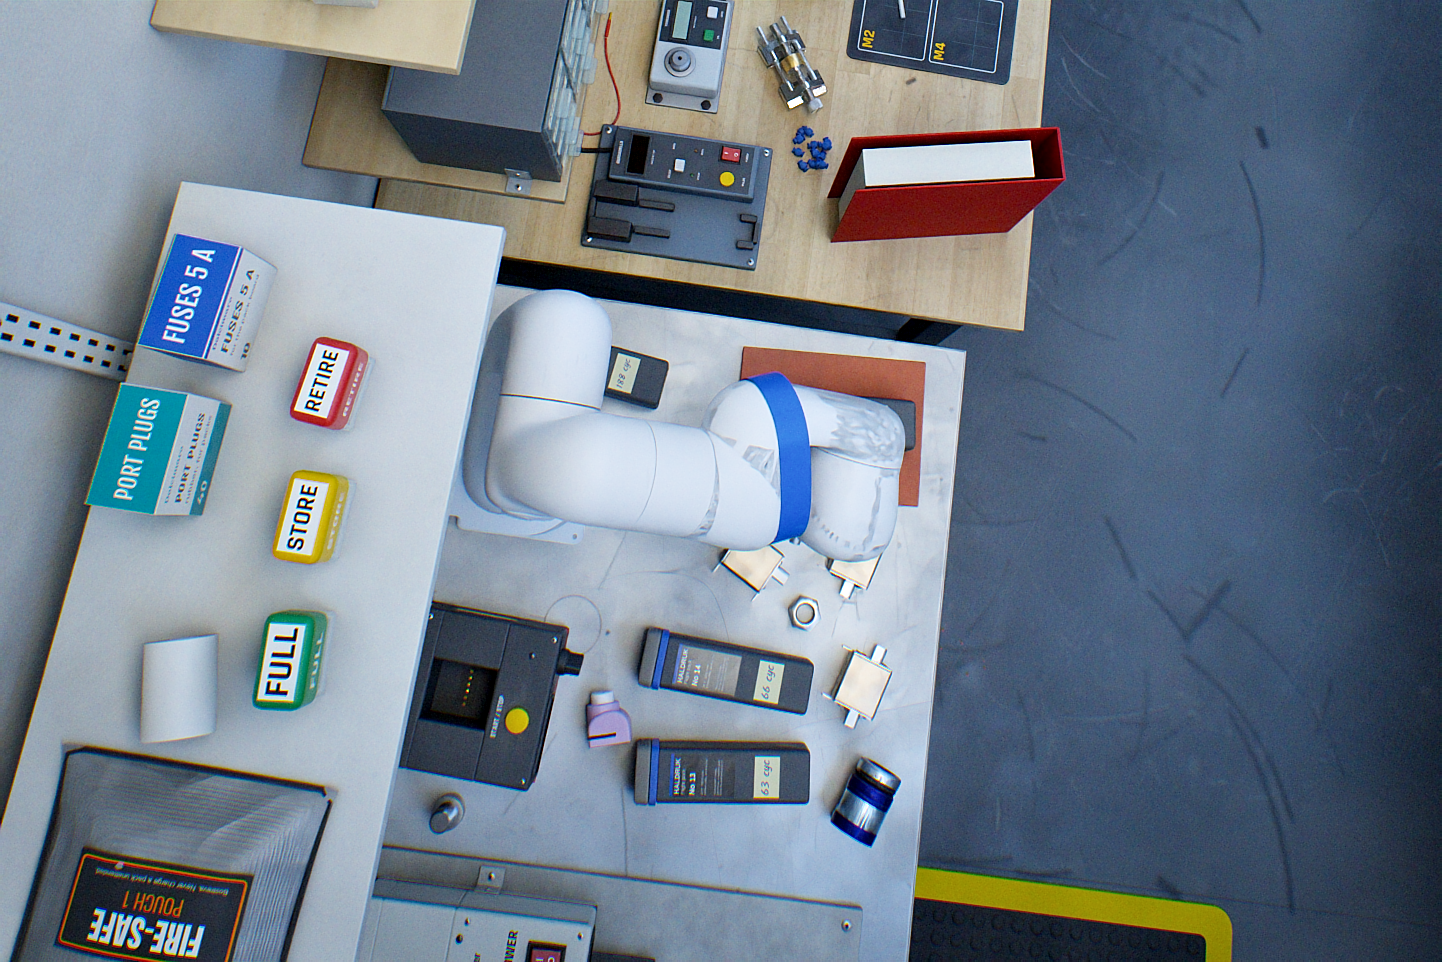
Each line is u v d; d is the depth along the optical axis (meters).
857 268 1.809
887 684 1.532
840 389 1.616
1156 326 2.580
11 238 0.912
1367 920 2.305
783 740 1.507
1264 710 2.392
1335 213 2.673
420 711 1.414
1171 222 2.643
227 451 1.041
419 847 1.450
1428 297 2.636
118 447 0.948
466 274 1.093
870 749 1.511
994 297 1.811
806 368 1.620
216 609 1.008
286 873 0.954
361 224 1.099
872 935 1.457
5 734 1.007
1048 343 2.555
